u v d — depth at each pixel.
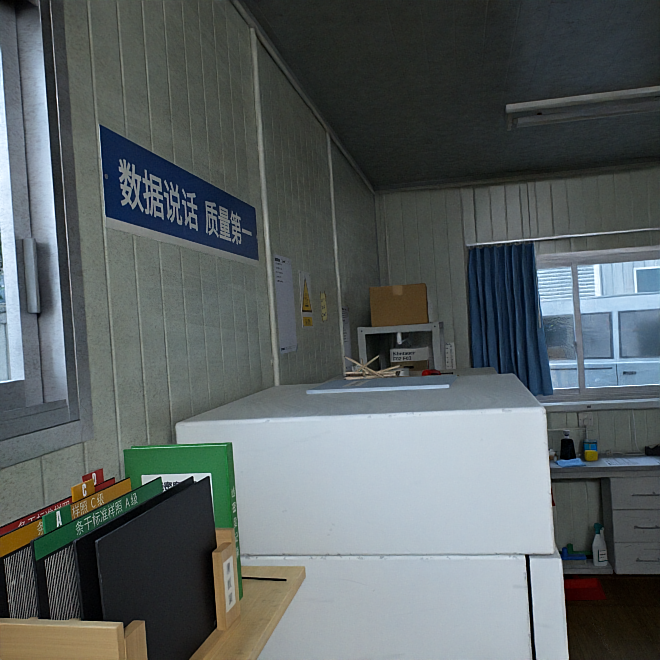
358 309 3.551
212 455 0.912
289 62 2.290
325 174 2.882
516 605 1.047
